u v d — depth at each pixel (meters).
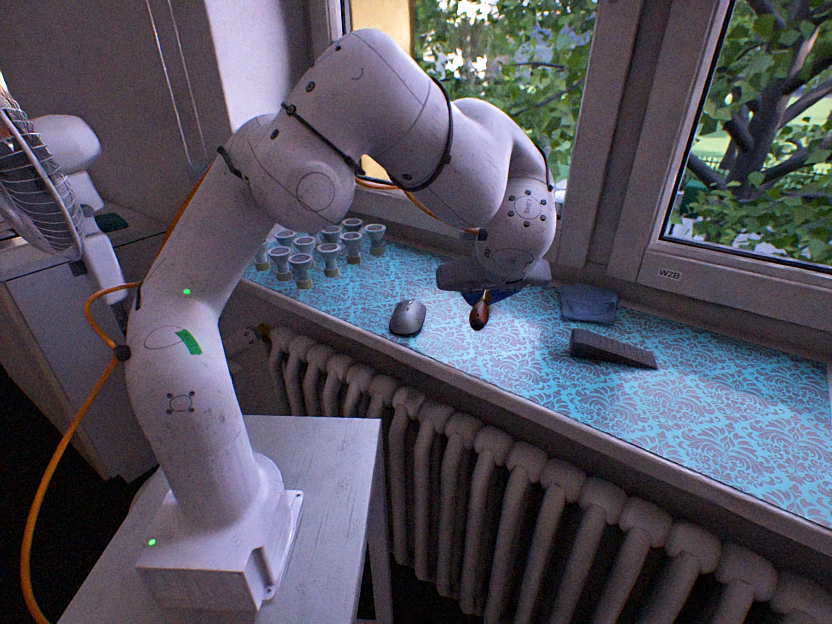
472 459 0.867
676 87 0.646
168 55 0.980
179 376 0.350
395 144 0.347
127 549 0.504
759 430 0.558
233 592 0.427
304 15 1.009
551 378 0.647
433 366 0.686
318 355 0.949
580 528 0.659
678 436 0.550
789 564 0.626
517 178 0.470
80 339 1.230
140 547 0.506
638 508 0.627
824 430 0.557
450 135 0.355
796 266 0.678
